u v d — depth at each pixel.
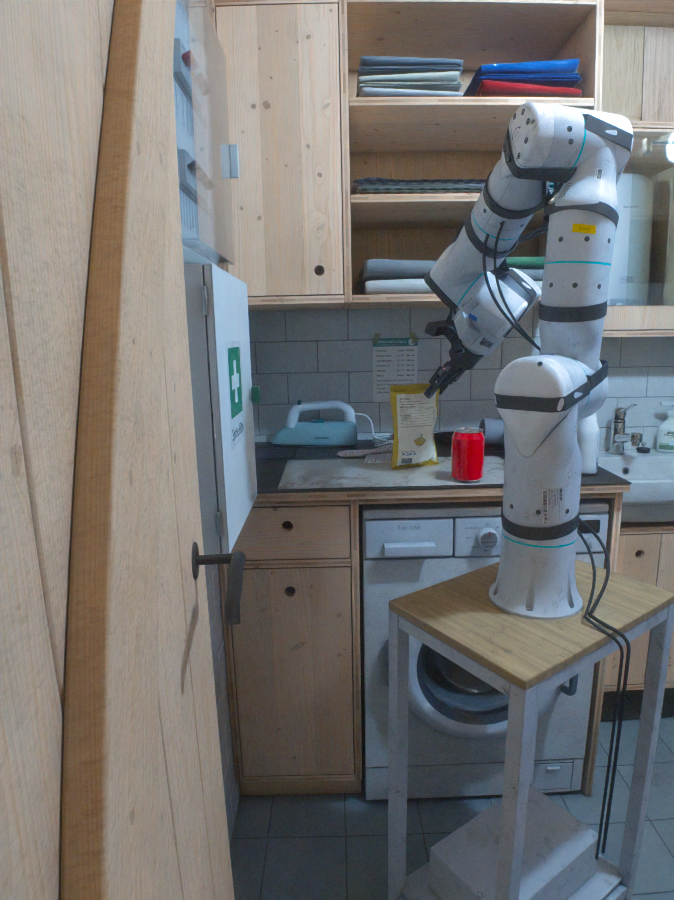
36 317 0.238
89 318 0.300
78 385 0.288
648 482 1.504
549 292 0.898
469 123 1.474
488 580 1.058
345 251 1.414
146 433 0.348
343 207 1.393
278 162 1.370
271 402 1.869
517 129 0.851
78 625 0.256
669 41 1.666
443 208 1.474
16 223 0.221
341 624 1.376
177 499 0.559
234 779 1.463
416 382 1.861
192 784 0.554
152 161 0.392
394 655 0.992
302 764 1.456
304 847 1.365
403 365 1.849
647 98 1.700
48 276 0.253
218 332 0.802
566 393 0.828
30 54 0.234
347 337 1.831
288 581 1.352
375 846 1.364
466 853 1.068
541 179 0.879
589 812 1.439
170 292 0.566
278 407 1.873
